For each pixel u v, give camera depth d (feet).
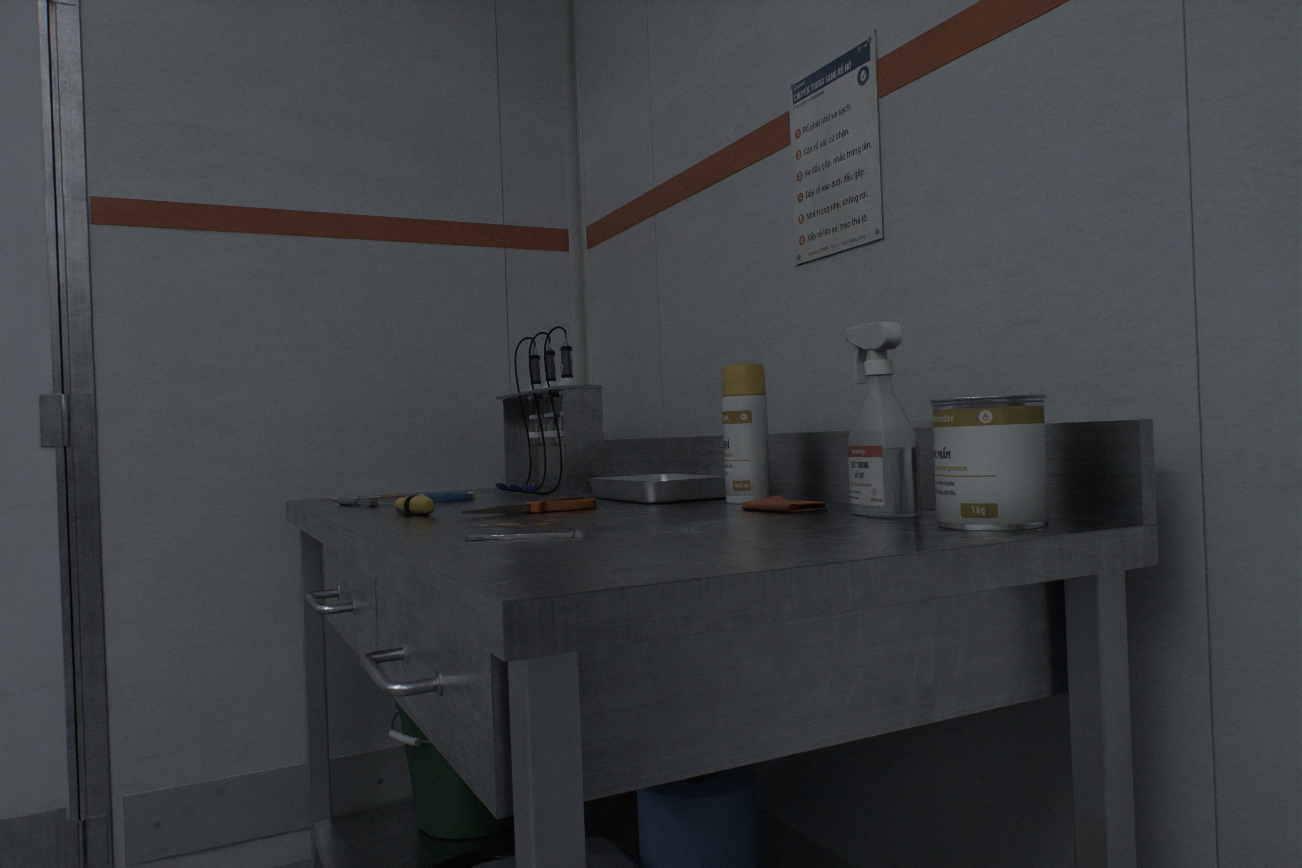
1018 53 3.593
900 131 4.193
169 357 6.220
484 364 7.183
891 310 4.288
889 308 4.300
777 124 5.041
